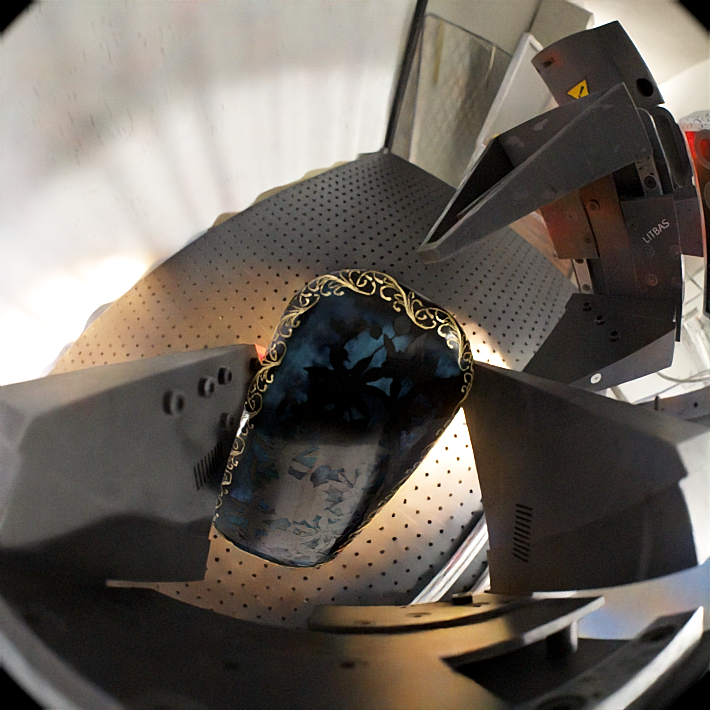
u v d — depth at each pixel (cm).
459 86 80.8
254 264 45.1
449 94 81.5
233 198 47.2
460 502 33.1
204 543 5.6
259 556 11.2
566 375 9.5
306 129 48.1
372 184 59.7
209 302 41.0
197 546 5.2
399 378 8.5
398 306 8.2
